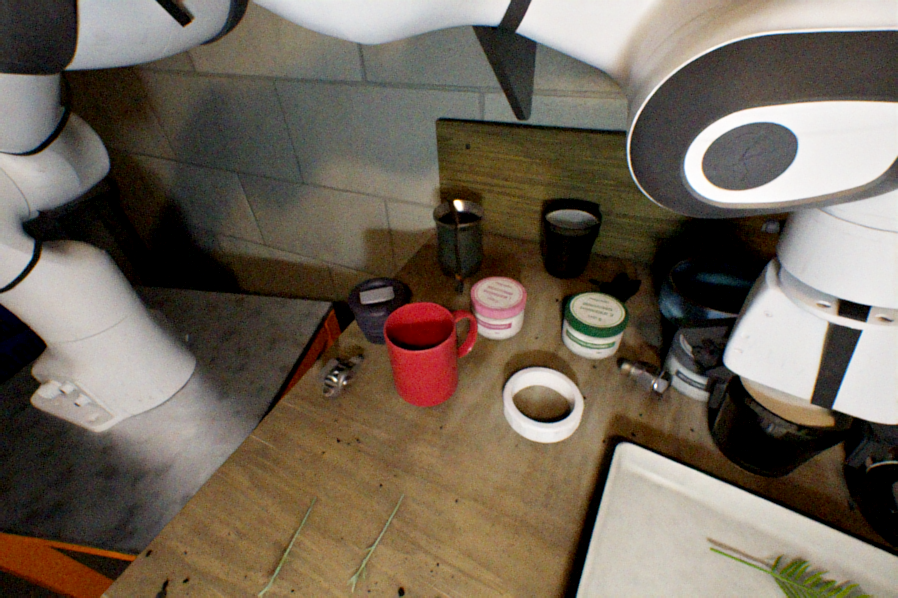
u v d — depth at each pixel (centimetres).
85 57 24.6
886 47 15.7
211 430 56.6
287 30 74.0
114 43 25.0
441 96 68.4
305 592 35.2
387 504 40.3
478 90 65.1
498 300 54.2
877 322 23.9
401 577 35.6
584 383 49.9
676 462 38.8
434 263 71.4
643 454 40.0
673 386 48.2
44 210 46.9
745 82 17.1
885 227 20.3
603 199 64.2
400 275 69.3
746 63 17.1
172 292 82.1
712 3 21.1
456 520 38.8
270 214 109.2
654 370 46.8
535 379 49.3
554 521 38.2
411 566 36.1
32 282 45.8
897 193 19.3
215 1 29.9
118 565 119.1
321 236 105.1
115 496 50.5
